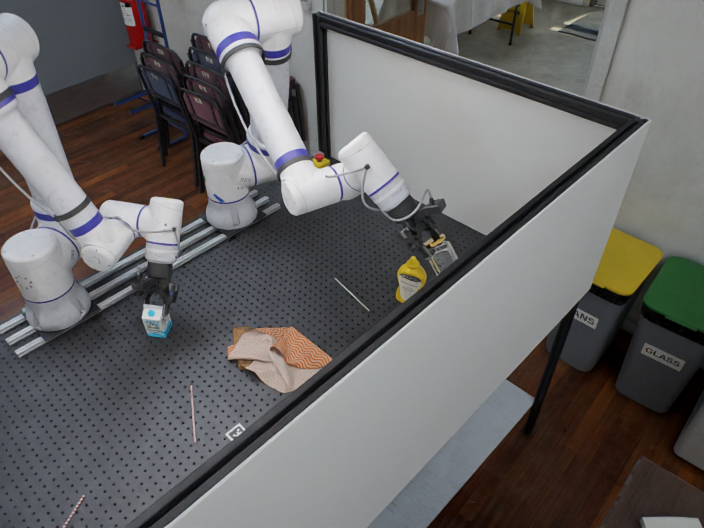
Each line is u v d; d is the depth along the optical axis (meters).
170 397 1.709
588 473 2.476
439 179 2.274
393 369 1.083
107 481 1.509
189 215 3.869
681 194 2.523
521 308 1.515
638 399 2.719
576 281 1.824
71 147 4.547
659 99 2.387
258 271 2.107
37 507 1.459
